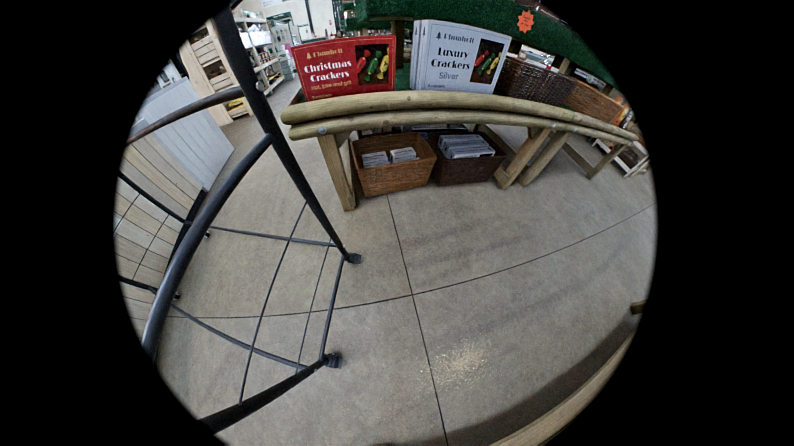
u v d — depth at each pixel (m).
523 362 0.563
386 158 1.053
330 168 0.720
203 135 1.111
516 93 0.562
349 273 0.823
